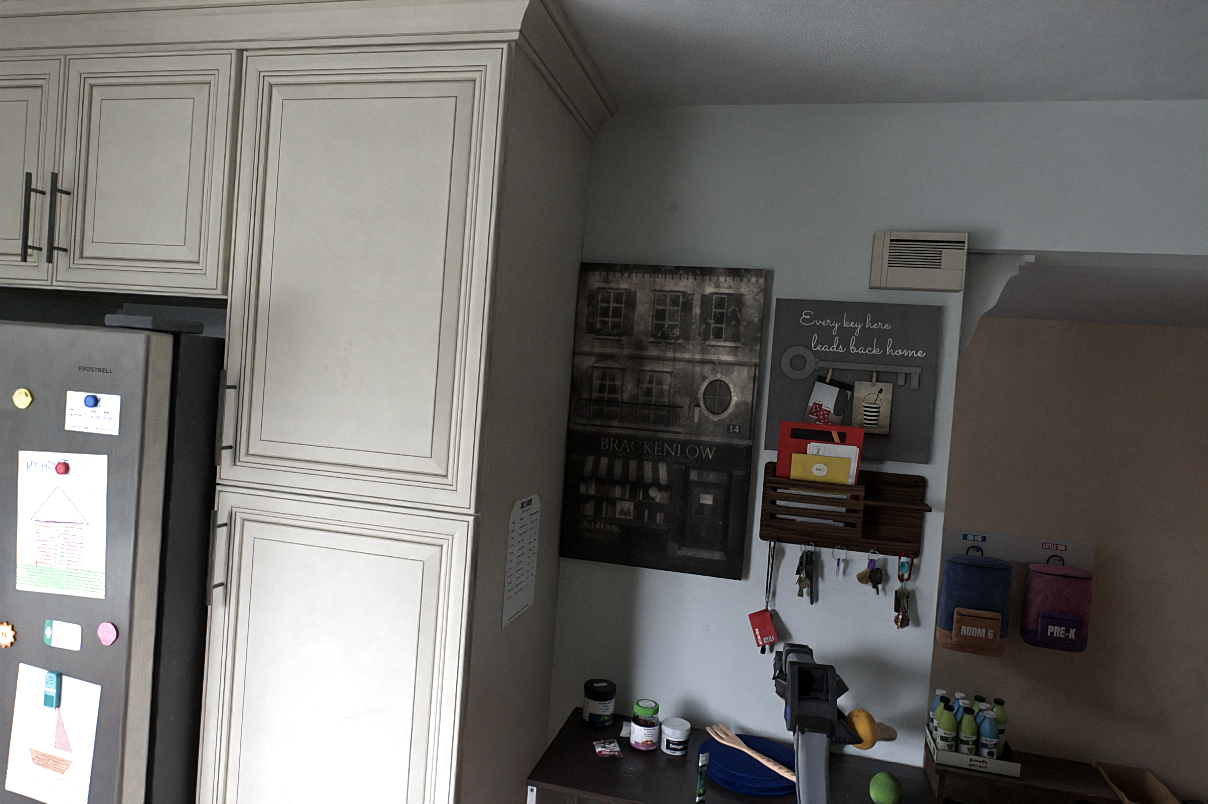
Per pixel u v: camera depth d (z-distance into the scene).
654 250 2.025
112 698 1.471
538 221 1.694
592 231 2.064
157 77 1.656
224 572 1.617
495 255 1.483
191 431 1.572
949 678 3.178
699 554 1.965
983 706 2.989
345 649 1.553
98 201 1.692
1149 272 1.974
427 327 1.507
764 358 1.959
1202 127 1.730
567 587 2.085
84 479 1.483
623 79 1.864
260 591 1.599
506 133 1.487
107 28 1.676
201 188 1.636
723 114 1.981
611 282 2.016
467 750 1.528
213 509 1.650
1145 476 3.008
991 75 1.689
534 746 1.986
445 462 1.507
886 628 1.893
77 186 1.706
